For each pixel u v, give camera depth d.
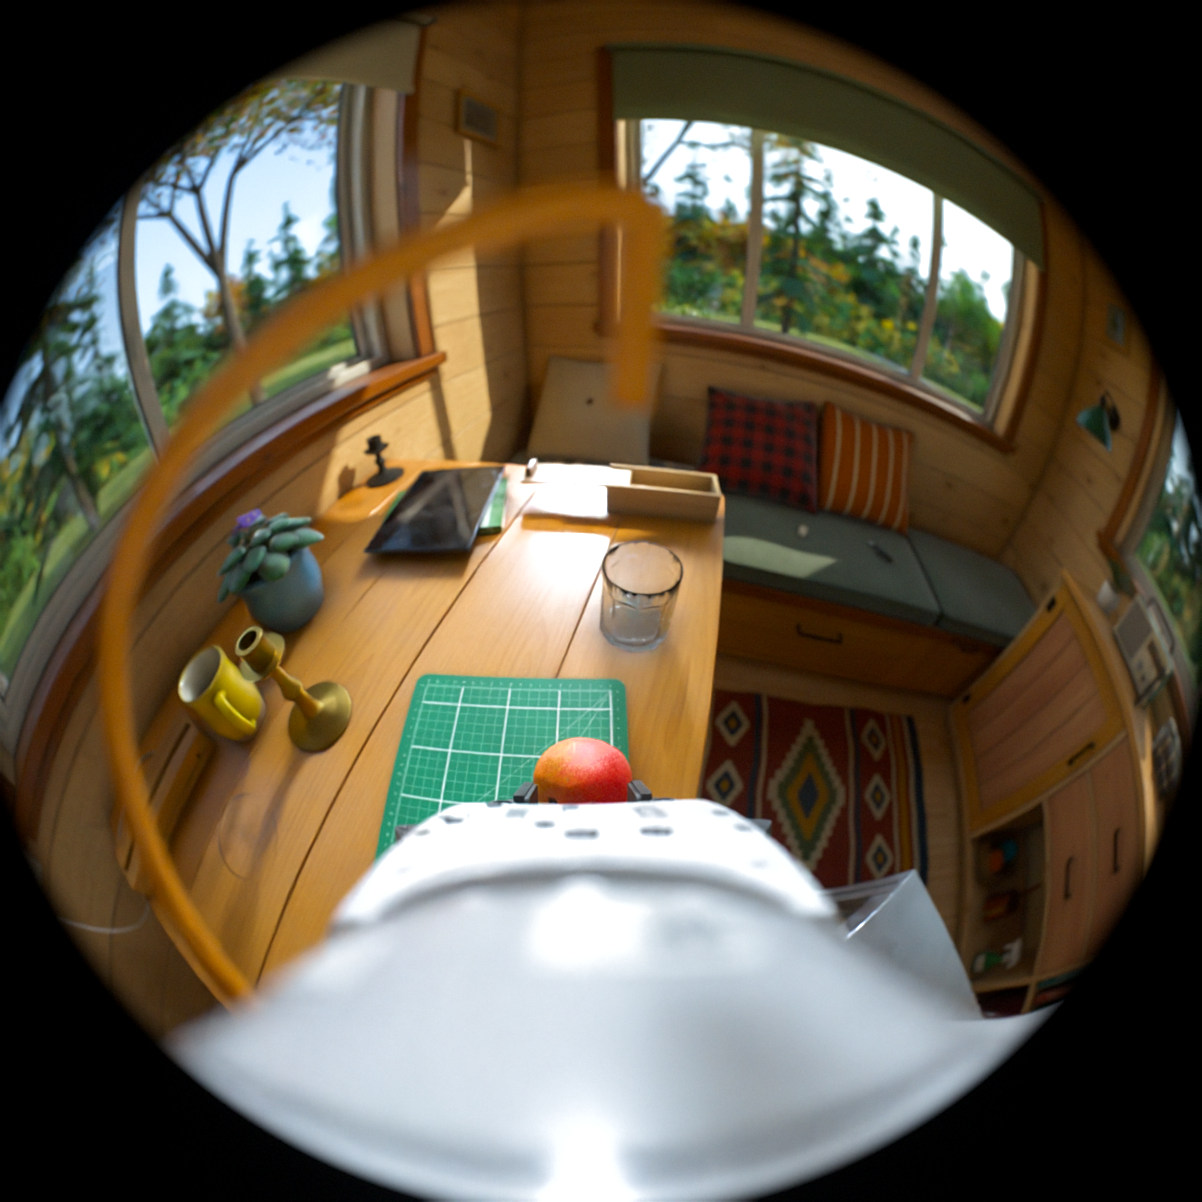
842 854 0.788
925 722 1.044
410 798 0.292
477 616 0.446
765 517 1.091
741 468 1.116
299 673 0.381
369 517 0.608
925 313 0.721
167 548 0.300
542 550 0.530
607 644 0.418
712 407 1.167
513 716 0.354
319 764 0.306
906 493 1.016
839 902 0.358
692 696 0.371
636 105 0.429
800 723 1.103
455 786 0.303
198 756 0.265
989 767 0.680
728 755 1.048
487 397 1.118
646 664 0.399
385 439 0.755
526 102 0.454
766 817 0.905
